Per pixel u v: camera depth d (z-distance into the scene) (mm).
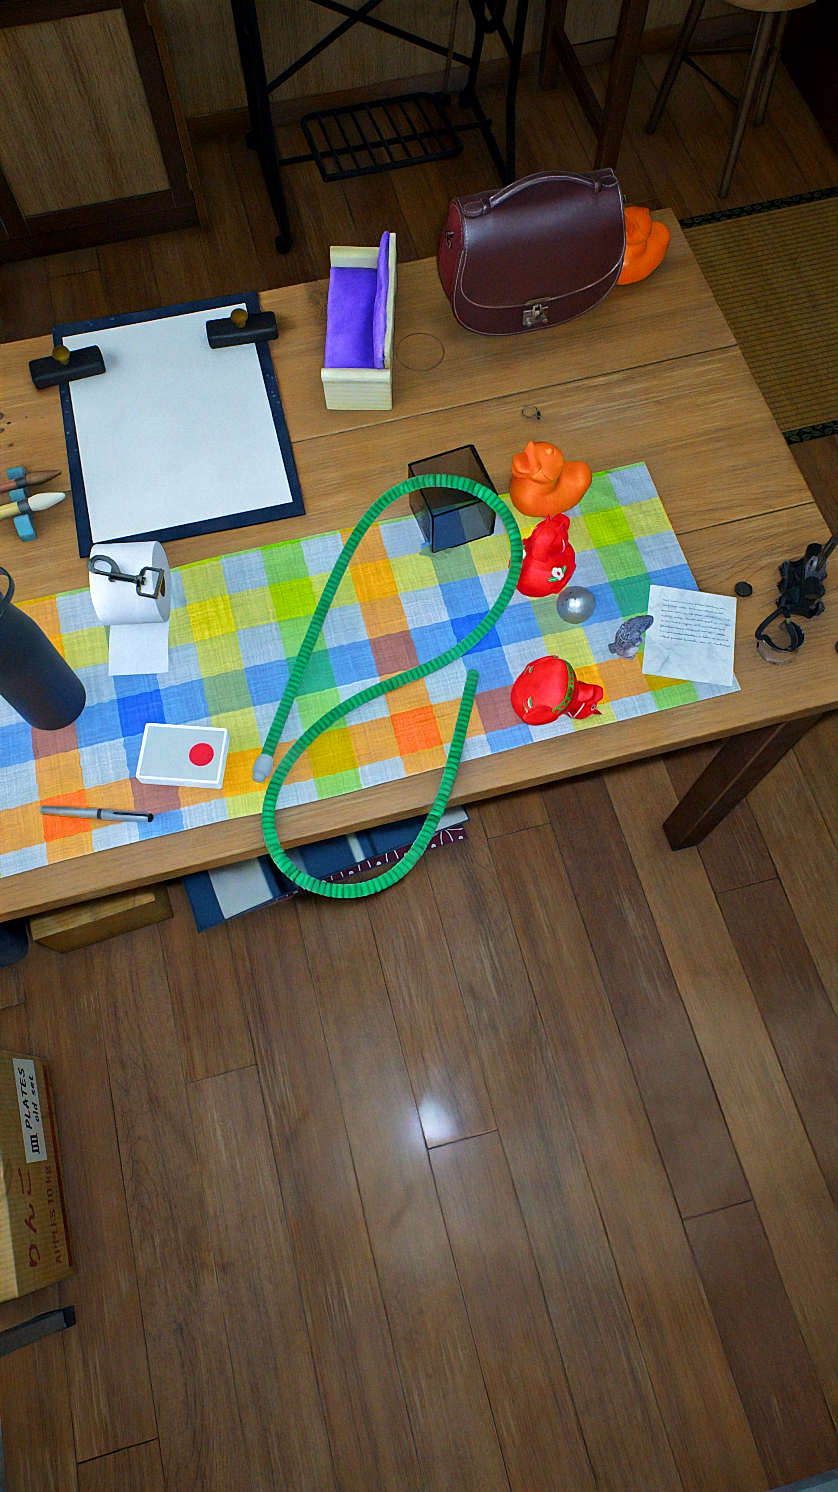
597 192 1134
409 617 1125
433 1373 1475
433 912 1729
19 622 921
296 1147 1591
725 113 2457
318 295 1305
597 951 1702
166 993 1681
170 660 1108
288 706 1072
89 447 1213
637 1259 1529
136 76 1980
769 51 2266
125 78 1978
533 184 1104
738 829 1781
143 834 1033
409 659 1106
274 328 1256
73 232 2263
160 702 1088
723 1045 1644
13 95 1953
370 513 1115
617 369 1257
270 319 1260
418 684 1095
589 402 1238
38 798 1049
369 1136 1596
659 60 2529
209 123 2404
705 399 1238
